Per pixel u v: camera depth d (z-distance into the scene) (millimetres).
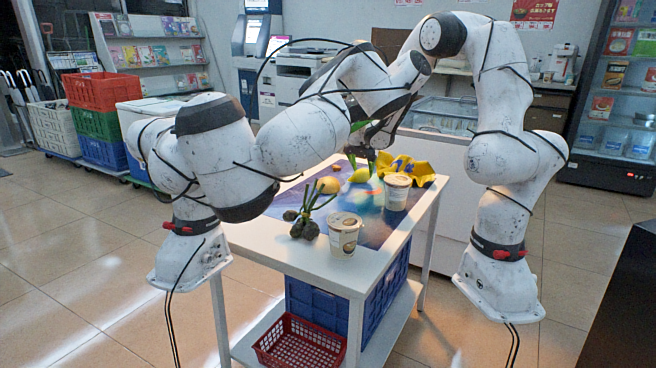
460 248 1967
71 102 3200
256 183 575
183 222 888
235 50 5153
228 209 575
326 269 953
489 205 826
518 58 756
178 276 865
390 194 1246
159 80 5485
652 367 1267
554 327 1793
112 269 2126
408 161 1602
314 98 622
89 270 2113
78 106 3150
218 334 1316
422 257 2105
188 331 1710
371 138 1141
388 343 1448
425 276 1772
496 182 746
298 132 551
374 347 1428
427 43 843
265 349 1372
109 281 2027
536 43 3832
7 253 2248
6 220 2617
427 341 1690
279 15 5137
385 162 1608
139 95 3226
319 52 4853
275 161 553
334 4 4776
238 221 591
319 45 5081
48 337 1659
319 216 1220
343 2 4708
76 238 2421
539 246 2474
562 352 1654
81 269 2119
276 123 554
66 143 3462
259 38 4884
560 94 3446
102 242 2385
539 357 1624
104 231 2511
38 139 3717
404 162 1590
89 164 3364
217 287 1228
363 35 4722
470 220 1875
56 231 2496
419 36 871
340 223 962
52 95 4111
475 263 864
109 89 2991
